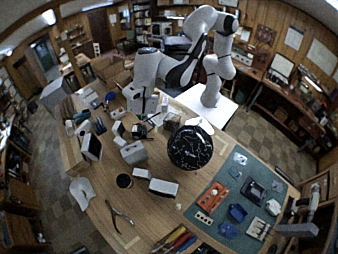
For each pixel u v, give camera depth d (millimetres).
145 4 2494
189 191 494
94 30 3412
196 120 696
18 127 1396
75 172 489
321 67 709
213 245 314
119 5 3148
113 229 360
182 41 1498
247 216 380
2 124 783
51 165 1301
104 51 4438
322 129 814
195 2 1738
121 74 864
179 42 1451
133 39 3639
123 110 765
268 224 315
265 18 1081
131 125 731
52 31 2075
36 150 1418
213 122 828
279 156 1425
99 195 459
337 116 667
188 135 415
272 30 1135
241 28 1559
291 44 1014
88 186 458
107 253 679
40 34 1735
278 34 1102
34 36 1569
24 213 494
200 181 522
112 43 4442
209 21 342
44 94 1145
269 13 952
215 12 327
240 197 449
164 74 400
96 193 463
